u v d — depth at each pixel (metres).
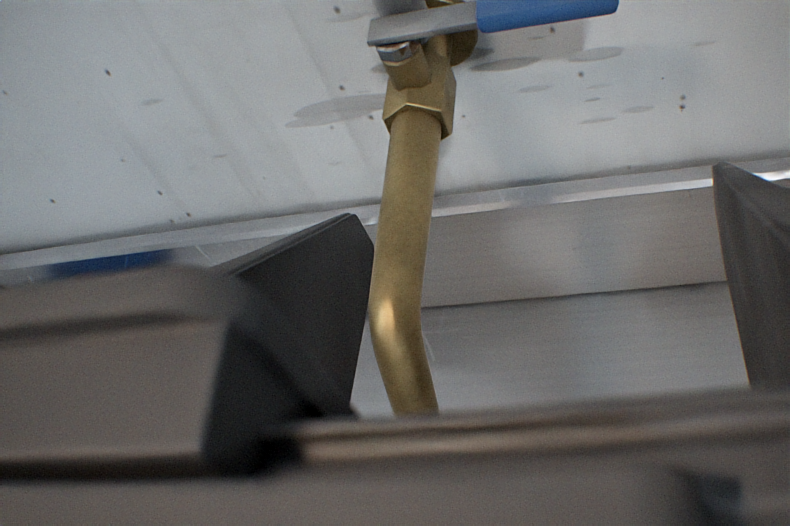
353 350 0.165
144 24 0.449
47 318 0.050
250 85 0.480
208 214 0.582
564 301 0.578
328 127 0.501
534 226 0.521
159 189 0.565
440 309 0.606
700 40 0.418
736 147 0.476
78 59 0.474
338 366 0.158
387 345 0.332
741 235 0.119
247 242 0.567
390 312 0.331
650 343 0.541
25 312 0.051
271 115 0.498
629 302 0.562
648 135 0.477
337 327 0.159
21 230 0.622
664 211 0.496
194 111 0.501
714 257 0.526
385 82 0.468
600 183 0.496
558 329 0.568
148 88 0.489
